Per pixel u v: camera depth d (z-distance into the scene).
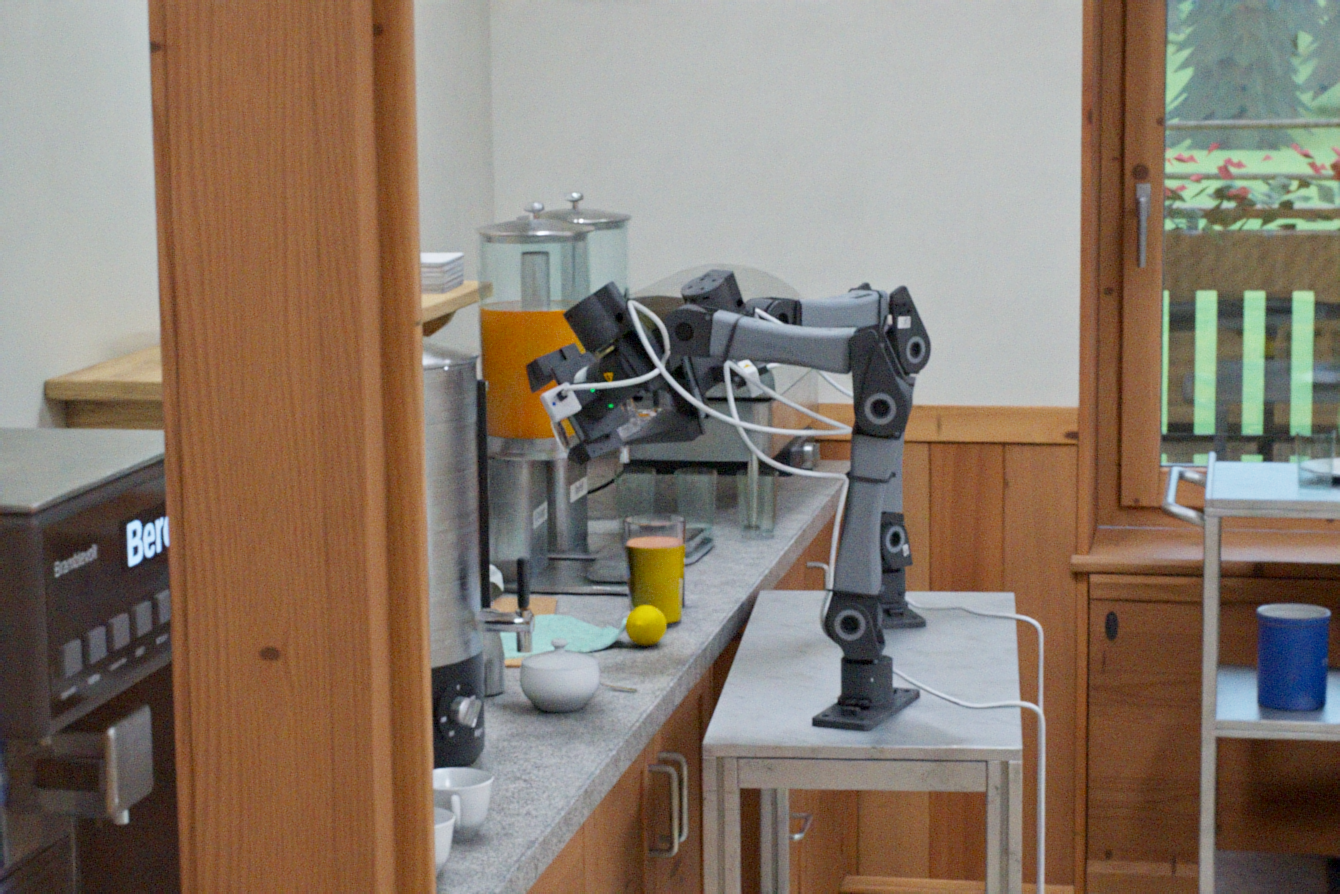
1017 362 5.438
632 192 5.530
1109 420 5.722
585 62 5.510
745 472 4.911
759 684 3.700
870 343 3.445
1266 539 5.602
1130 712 5.496
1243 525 5.702
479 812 2.987
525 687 3.530
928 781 3.389
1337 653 5.406
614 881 3.514
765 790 4.299
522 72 5.536
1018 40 5.350
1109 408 5.718
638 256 5.546
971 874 5.601
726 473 4.918
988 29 5.357
